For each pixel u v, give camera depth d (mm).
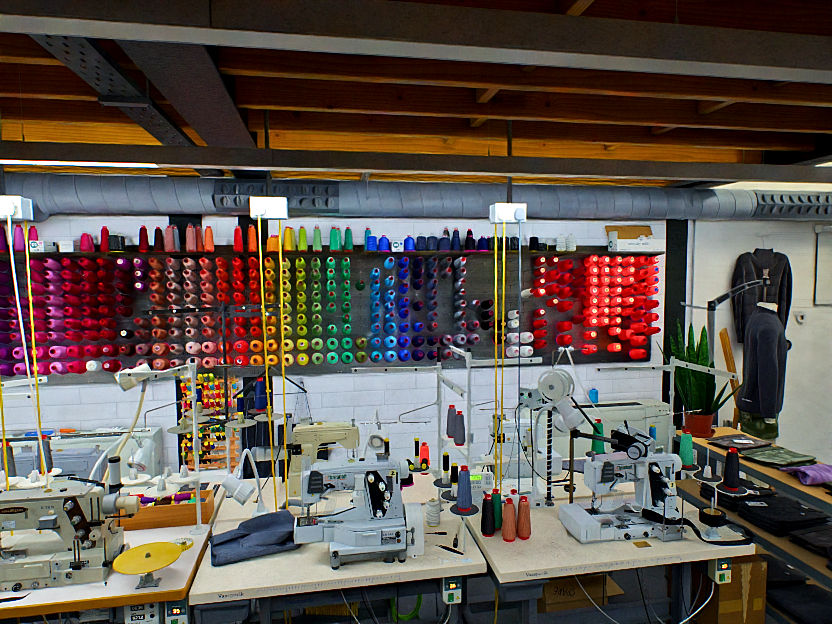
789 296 4431
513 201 3734
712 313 3573
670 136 2863
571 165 2241
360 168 2090
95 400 3684
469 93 2280
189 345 3610
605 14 1580
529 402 2547
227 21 879
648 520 2287
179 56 1540
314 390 3943
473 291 4081
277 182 3473
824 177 2460
